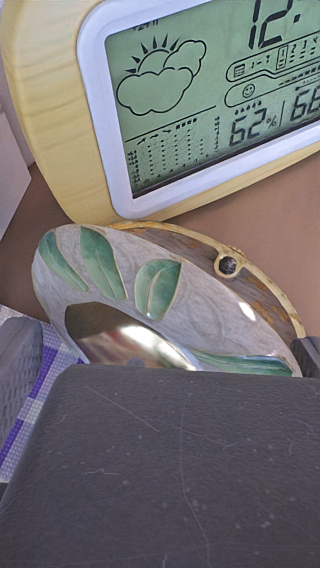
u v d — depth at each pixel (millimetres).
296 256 202
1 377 107
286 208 212
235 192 215
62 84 130
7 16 120
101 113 141
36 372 140
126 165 164
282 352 117
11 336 125
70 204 168
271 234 206
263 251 203
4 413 110
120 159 160
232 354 115
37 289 145
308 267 200
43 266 137
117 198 172
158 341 120
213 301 115
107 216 180
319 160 224
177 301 116
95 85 133
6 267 197
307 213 211
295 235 206
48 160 149
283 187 217
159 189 185
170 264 118
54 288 134
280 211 212
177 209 199
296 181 219
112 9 119
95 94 135
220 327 115
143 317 119
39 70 125
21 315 185
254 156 194
